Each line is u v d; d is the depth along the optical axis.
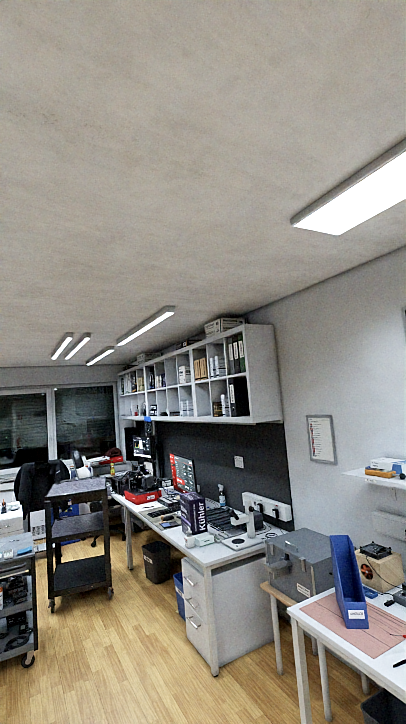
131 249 1.778
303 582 2.190
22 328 3.225
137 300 2.654
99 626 3.110
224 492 3.787
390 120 1.052
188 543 2.751
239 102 0.943
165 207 1.421
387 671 1.366
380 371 2.176
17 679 2.566
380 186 1.332
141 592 3.615
